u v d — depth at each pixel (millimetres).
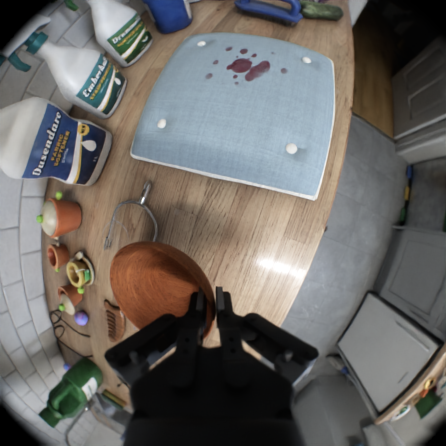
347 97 210
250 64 182
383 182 1041
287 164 201
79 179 212
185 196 248
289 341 89
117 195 256
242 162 207
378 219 1074
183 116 199
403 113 802
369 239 1096
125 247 138
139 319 169
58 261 242
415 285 672
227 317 114
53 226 196
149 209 243
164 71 199
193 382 58
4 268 160
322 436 567
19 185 184
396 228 1024
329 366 1229
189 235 253
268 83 185
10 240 181
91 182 244
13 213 182
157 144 211
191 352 77
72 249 277
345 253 1122
